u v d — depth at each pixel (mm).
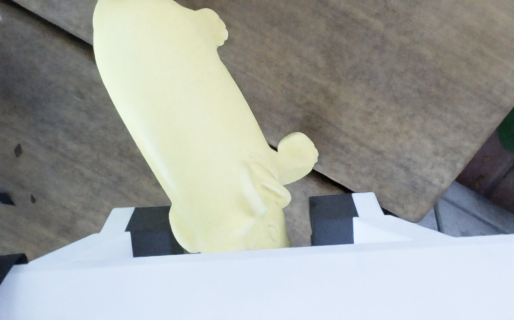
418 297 98
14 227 216
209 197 143
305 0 177
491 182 1079
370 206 154
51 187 208
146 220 156
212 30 171
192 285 105
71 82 193
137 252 152
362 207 154
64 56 190
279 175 164
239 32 182
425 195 196
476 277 102
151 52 146
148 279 108
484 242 112
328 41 180
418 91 184
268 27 181
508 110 184
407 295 98
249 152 152
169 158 144
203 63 153
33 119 199
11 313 101
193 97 146
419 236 135
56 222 213
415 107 186
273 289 102
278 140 194
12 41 190
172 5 157
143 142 147
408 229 139
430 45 178
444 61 179
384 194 198
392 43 179
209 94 150
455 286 100
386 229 140
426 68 181
